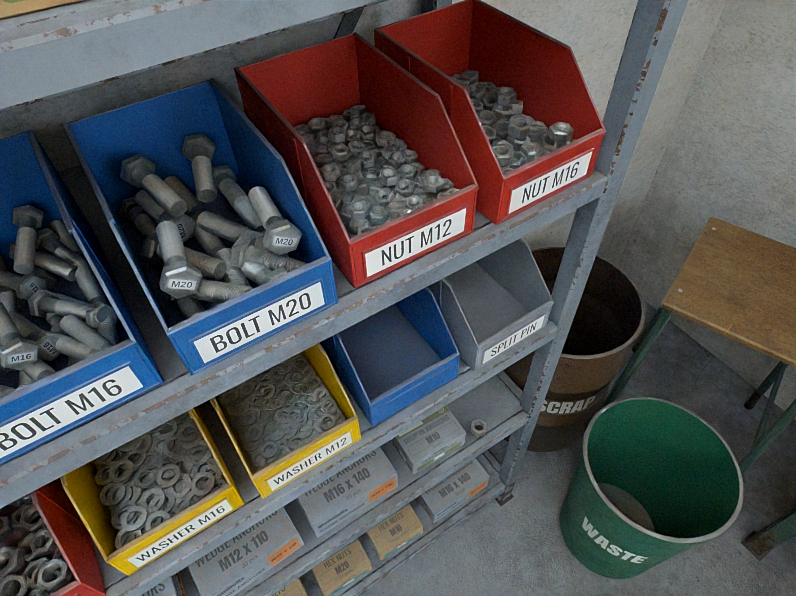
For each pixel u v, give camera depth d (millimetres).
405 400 780
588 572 1384
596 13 1078
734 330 1124
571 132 619
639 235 1841
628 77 578
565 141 621
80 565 618
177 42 295
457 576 1384
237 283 511
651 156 1594
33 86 271
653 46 542
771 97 1309
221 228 537
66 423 447
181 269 449
